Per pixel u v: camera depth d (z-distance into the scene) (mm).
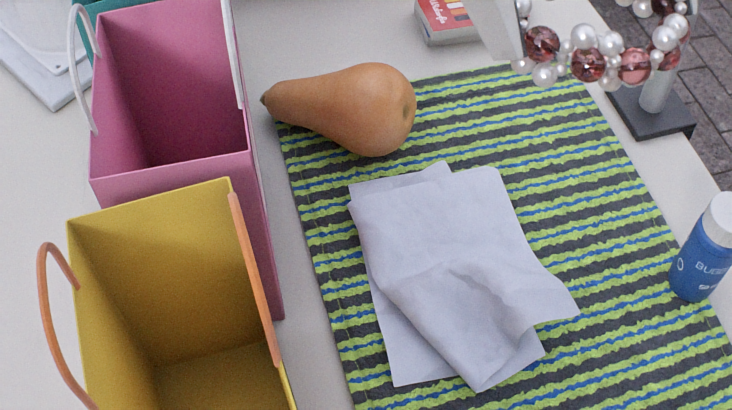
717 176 1465
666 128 572
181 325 430
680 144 572
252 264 260
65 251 520
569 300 435
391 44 642
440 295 469
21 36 630
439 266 478
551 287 446
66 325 484
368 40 645
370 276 499
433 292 469
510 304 438
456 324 463
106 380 318
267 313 262
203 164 350
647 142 574
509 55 221
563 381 452
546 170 552
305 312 490
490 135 573
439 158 560
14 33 643
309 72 622
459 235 509
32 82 613
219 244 379
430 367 457
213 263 391
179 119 501
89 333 312
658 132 570
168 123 502
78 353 472
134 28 431
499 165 555
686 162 561
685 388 445
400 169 554
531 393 448
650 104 575
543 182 545
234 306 431
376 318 482
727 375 448
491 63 627
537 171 552
